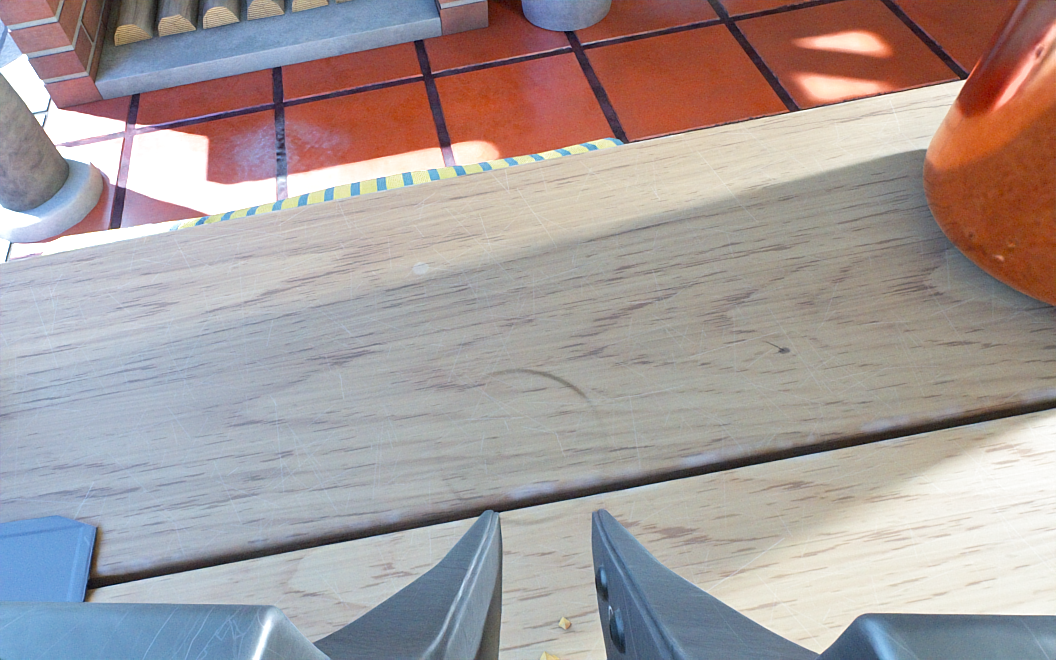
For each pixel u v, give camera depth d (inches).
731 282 11.36
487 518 5.27
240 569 9.53
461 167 23.41
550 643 8.56
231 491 10.21
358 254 12.64
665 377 10.50
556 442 10.09
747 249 11.72
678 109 58.88
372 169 58.84
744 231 11.95
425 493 9.86
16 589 9.64
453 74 65.44
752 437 9.80
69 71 66.26
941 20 61.77
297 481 10.19
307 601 9.18
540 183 13.17
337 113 63.77
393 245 12.67
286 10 71.32
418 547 9.43
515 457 10.02
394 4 69.68
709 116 57.95
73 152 61.56
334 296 12.13
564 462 9.89
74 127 67.09
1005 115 9.39
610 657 4.80
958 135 10.37
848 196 12.14
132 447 10.83
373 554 9.45
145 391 11.42
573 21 66.04
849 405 9.91
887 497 9.12
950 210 10.63
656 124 58.11
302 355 11.48
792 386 10.18
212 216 23.59
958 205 10.45
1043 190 9.19
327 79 66.99
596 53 64.61
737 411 10.05
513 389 10.67
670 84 60.87
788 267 11.41
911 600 8.39
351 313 11.87
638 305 11.31
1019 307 10.51
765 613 8.49
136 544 9.90
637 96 60.44
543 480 9.78
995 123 9.57
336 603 9.13
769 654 2.71
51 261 13.43
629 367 10.66
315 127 62.95
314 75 67.61
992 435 9.44
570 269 11.89
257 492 10.16
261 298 12.29
